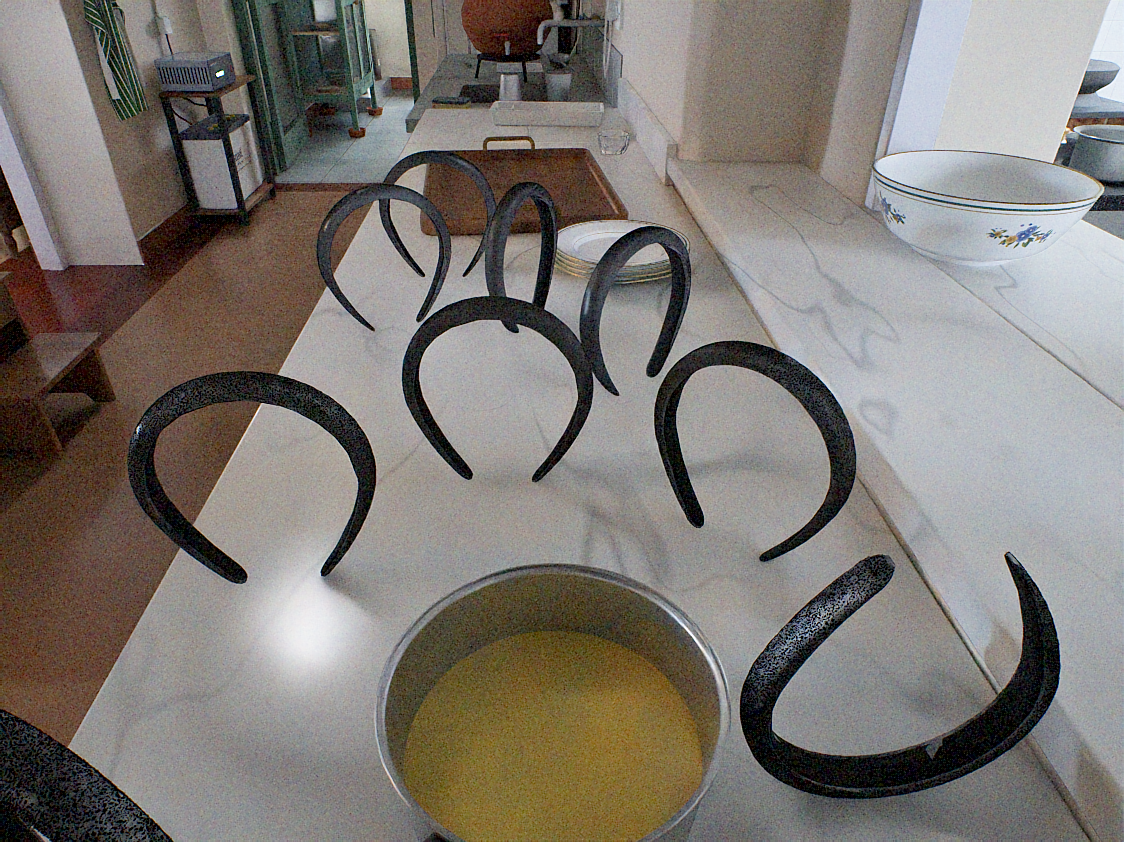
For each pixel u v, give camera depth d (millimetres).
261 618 459
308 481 576
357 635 448
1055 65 936
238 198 3811
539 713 368
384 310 844
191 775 373
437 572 493
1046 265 834
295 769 376
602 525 534
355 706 407
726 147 1216
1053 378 617
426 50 4234
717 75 1157
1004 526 460
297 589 480
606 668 391
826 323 704
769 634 451
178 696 412
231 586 482
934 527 459
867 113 997
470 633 392
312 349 762
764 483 577
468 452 610
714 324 818
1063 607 404
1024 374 622
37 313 2967
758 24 1122
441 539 521
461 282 915
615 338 788
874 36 973
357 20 5770
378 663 431
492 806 328
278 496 560
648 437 630
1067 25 912
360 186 4538
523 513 545
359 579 488
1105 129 1527
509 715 367
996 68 934
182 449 2183
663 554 509
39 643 1581
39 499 1986
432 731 359
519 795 333
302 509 547
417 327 807
